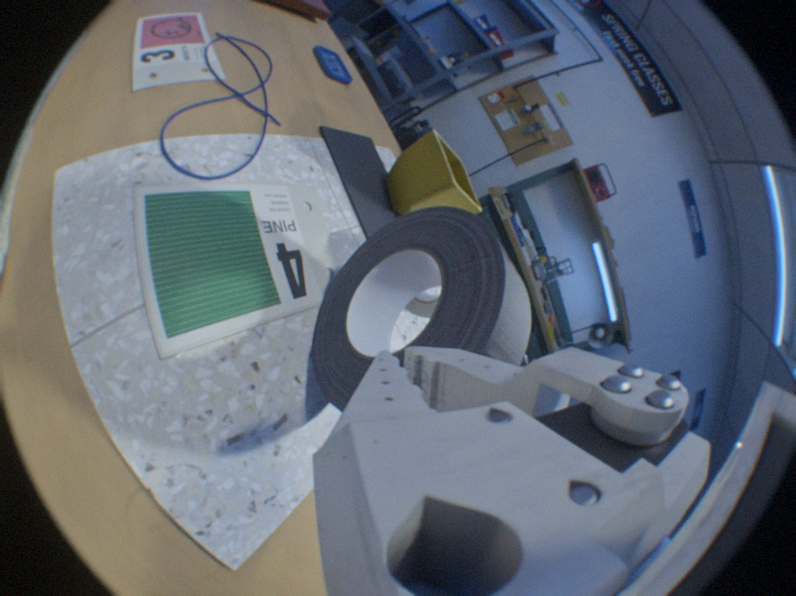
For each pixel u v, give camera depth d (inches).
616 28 37.22
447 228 6.72
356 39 62.54
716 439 53.85
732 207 36.42
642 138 52.40
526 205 74.63
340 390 6.28
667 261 60.88
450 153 13.81
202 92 6.05
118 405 3.03
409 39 68.24
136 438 3.12
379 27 66.97
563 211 72.08
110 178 3.45
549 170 66.03
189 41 5.01
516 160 72.02
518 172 73.69
